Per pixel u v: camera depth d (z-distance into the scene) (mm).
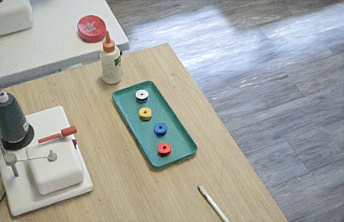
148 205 924
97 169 980
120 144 1021
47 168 904
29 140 997
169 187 950
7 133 963
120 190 947
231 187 949
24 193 919
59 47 1415
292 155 2092
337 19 2713
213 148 1012
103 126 1054
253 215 907
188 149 1009
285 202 1939
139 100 1093
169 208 919
